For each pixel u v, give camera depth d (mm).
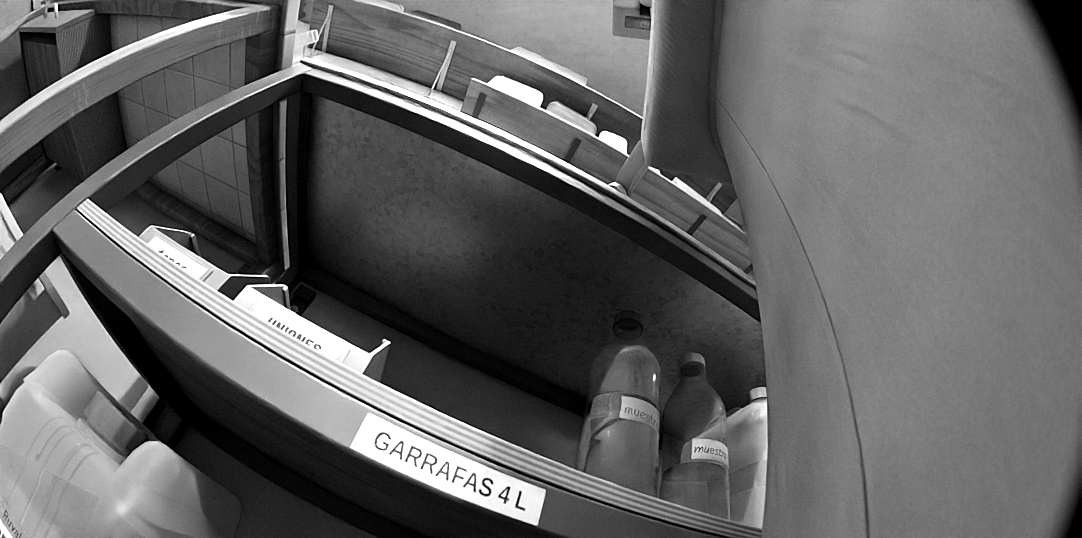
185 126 277
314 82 418
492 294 641
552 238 528
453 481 187
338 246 671
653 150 416
